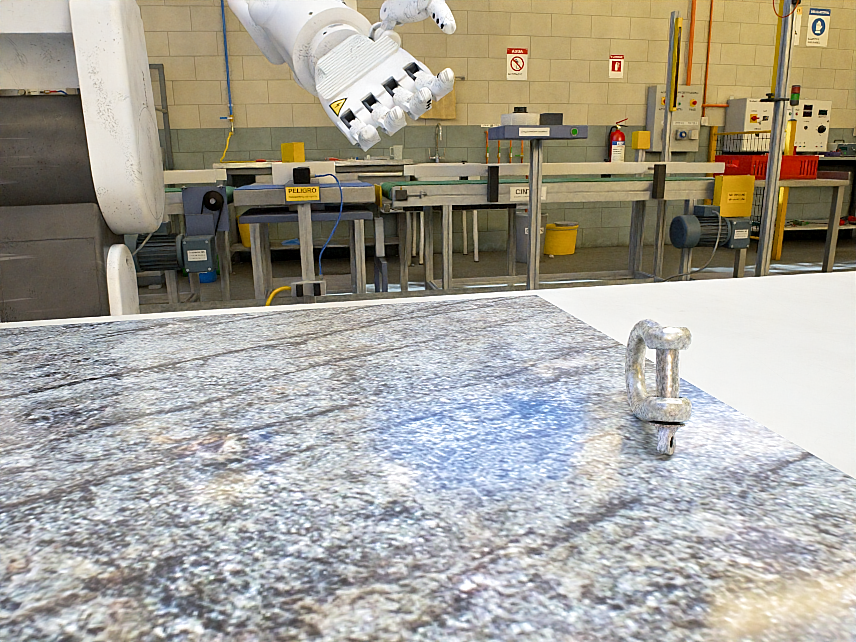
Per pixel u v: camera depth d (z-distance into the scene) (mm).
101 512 223
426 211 3089
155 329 469
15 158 582
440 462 259
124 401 328
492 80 5544
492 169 2592
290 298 2595
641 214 3310
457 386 344
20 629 165
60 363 392
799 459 254
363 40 480
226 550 201
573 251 5766
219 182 4775
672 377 257
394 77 447
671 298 548
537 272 2501
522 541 204
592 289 589
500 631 165
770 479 239
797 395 324
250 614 172
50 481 245
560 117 5743
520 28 5471
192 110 5158
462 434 285
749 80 5986
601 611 171
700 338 428
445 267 2705
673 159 6053
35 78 617
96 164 600
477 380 353
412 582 185
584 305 527
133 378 363
